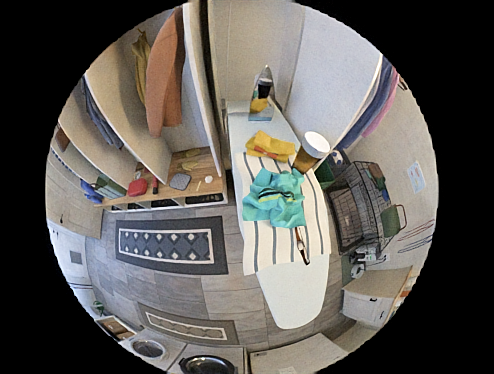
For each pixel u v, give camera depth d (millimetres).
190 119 745
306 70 281
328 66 174
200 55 248
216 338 606
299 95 411
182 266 1002
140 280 858
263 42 285
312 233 318
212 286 938
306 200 361
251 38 261
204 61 328
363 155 1024
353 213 1161
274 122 524
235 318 773
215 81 405
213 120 662
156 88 243
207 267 1015
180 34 99
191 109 671
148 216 1213
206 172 918
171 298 826
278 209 321
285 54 323
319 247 298
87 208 794
